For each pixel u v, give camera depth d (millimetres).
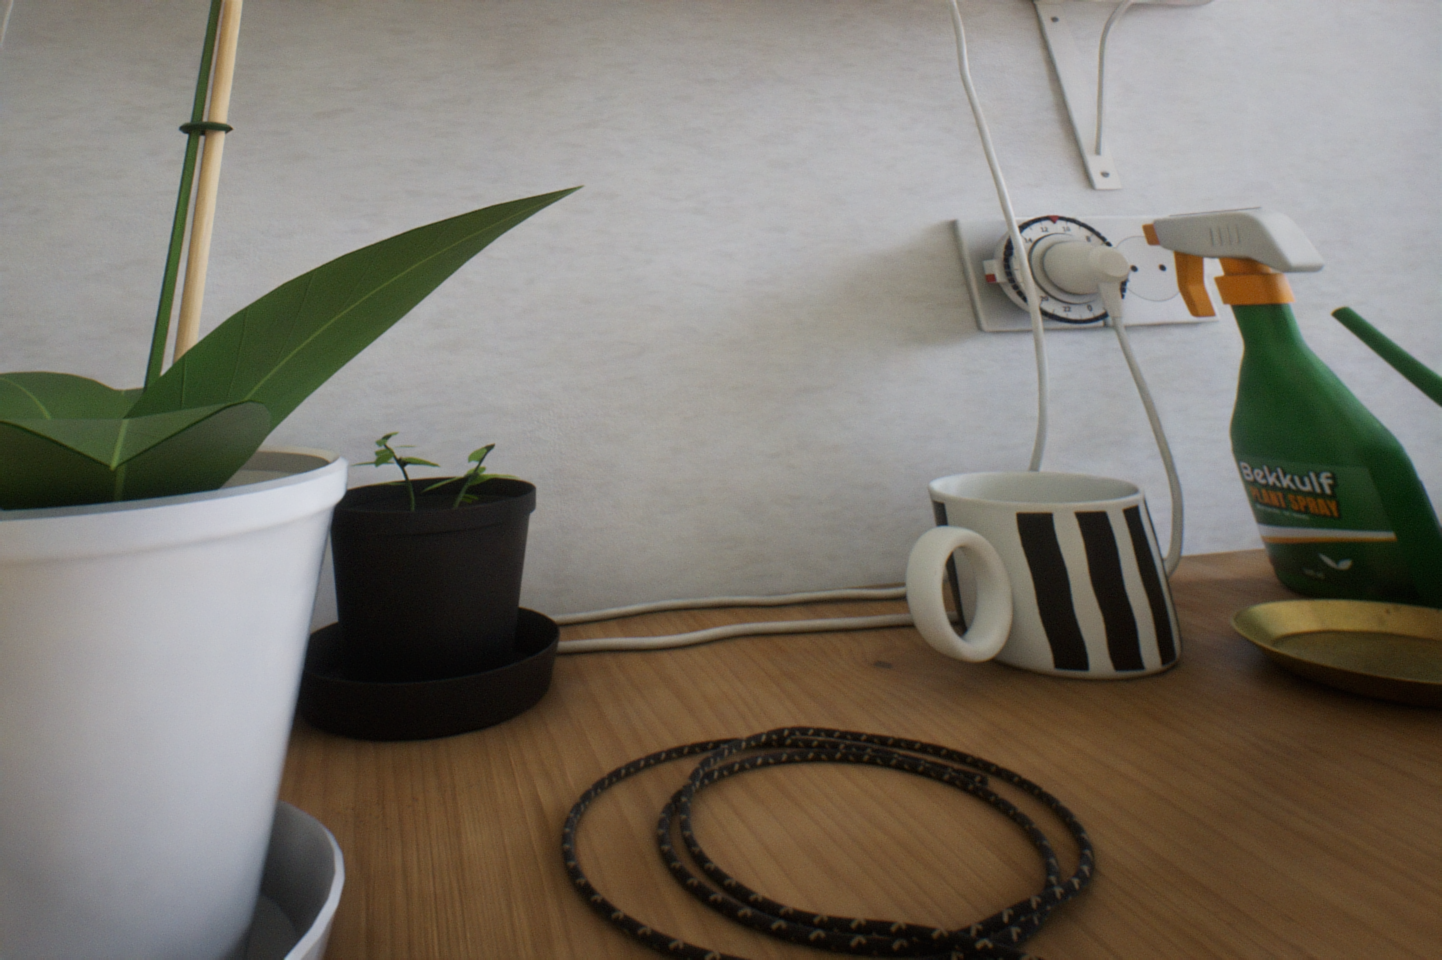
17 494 201
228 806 199
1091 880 237
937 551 368
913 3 694
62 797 180
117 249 520
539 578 480
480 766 311
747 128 622
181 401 214
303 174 557
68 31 574
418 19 618
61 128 546
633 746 322
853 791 286
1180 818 264
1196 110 692
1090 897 230
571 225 570
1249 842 251
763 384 545
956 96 662
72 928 175
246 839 203
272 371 224
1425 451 596
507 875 249
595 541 492
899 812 273
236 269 526
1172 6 736
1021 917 217
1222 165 673
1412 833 252
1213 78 709
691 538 501
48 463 191
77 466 193
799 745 315
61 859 177
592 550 490
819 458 531
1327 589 442
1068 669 365
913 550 375
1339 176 686
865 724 332
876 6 687
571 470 506
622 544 494
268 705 212
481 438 506
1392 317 638
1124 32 715
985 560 384
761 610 466
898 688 363
